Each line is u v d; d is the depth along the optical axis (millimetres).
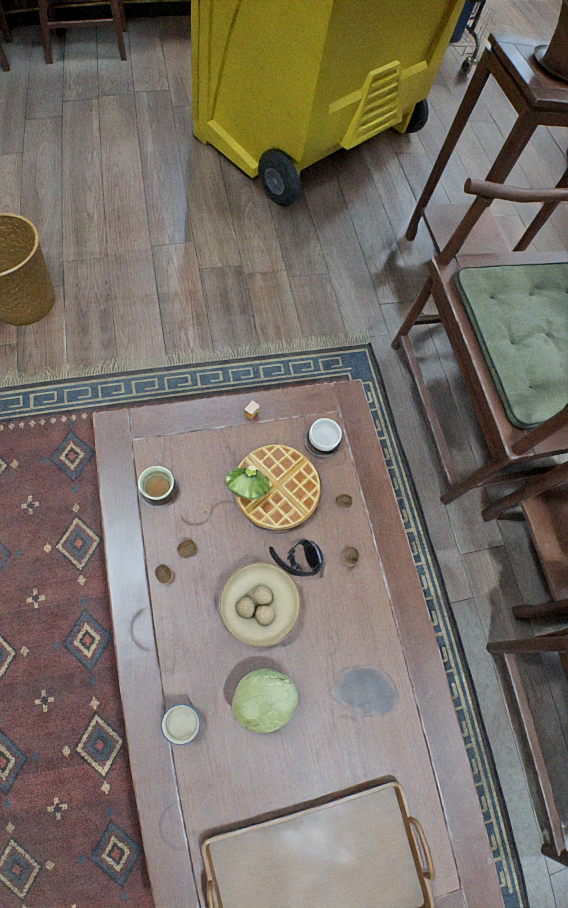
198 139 2014
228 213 1883
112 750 1201
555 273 1376
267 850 815
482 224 1824
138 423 1073
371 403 1659
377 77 1654
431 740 922
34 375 1540
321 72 1438
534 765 1246
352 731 911
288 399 1143
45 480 1423
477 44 2320
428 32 1678
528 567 1531
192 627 941
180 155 1967
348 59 1506
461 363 1358
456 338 1322
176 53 2227
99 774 1176
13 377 1529
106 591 1338
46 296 1568
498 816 1255
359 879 814
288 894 792
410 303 1842
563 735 1361
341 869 817
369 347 1741
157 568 963
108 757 1194
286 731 897
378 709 931
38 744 1180
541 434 1086
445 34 1723
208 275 1766
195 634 937
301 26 1358
